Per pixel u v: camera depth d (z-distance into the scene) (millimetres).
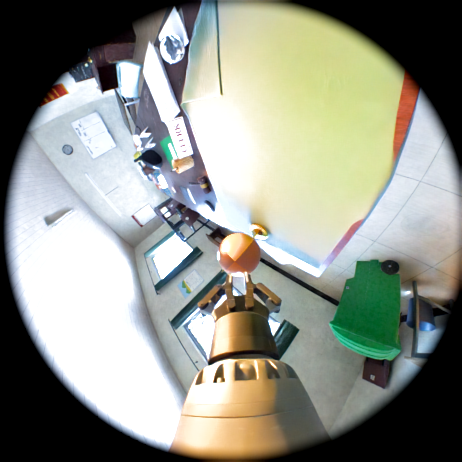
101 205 2749
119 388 483
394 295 451
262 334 89
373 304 535
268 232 543
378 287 585
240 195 508
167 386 906
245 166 378
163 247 3823
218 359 74
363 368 643
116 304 1476
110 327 1034
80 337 572
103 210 2845
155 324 1910
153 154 841
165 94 318
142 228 4171
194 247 3376
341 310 694
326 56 73
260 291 193
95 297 1156
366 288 675
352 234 252
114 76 980
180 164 532
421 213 334
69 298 739
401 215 449
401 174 354
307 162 235
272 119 216
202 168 569
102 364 559
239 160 376
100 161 2283
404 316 625
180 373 1217
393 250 584
